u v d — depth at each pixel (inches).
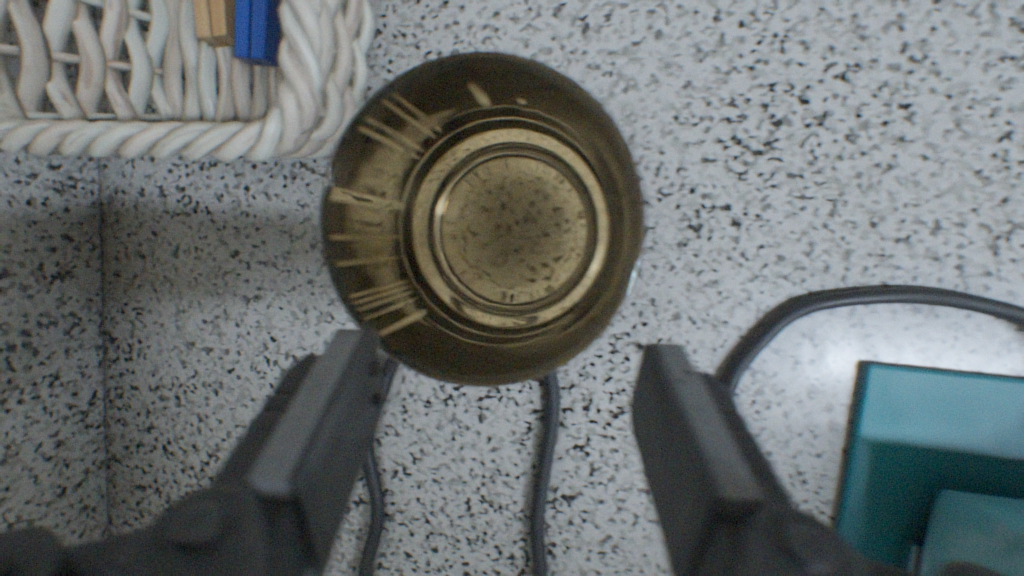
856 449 7.38
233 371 8.90
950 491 6.62
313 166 8.25
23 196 7.59
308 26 5.24
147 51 7.80
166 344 9.03
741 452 2.87
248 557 1.98
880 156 7.06
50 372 8.24
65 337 8.43
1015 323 7.06
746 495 2.42
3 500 7.71
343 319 8.49
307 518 2.50
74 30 6.86
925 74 6.87
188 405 9.11
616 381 7.95
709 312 7.63
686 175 7.45
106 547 2.18
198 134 5.52
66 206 8.24
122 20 7.36
